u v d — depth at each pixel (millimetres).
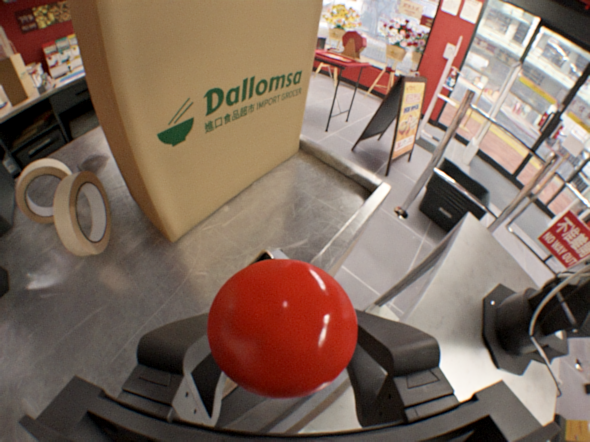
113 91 120
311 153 431
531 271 1357
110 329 192
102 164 362
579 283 161
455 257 408
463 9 1573
